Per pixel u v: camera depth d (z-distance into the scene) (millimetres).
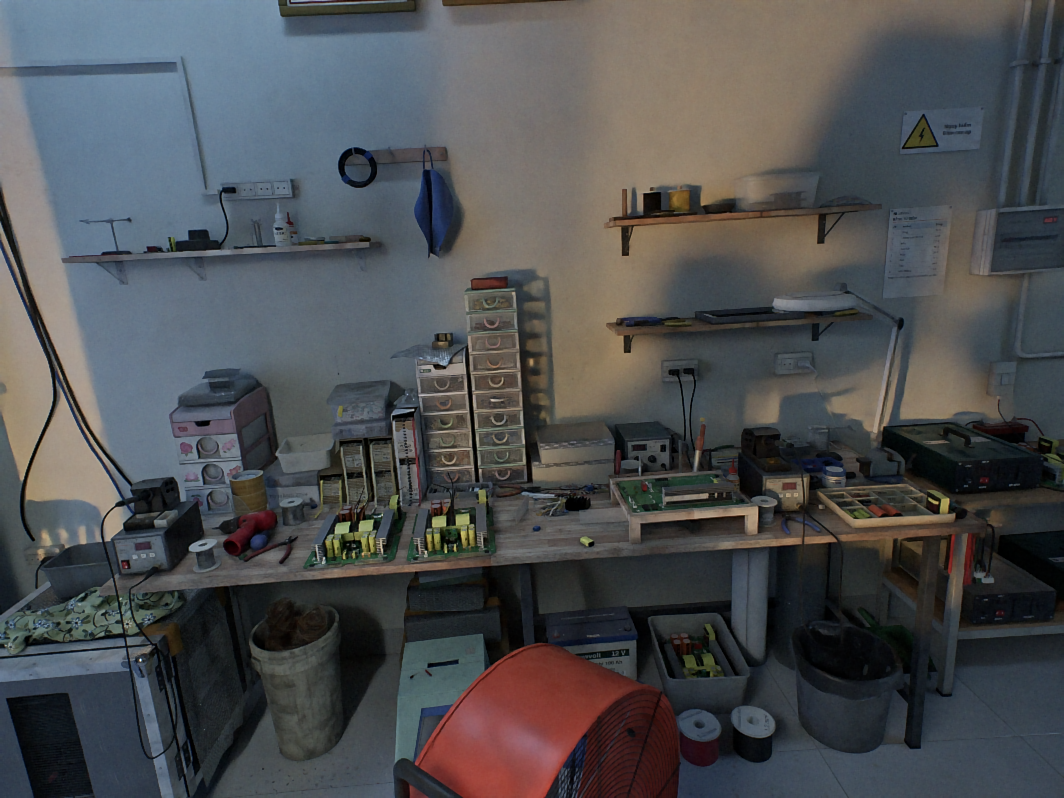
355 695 2201
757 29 1943
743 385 2215
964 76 2001
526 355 2157
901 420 2271
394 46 1912
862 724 1806
